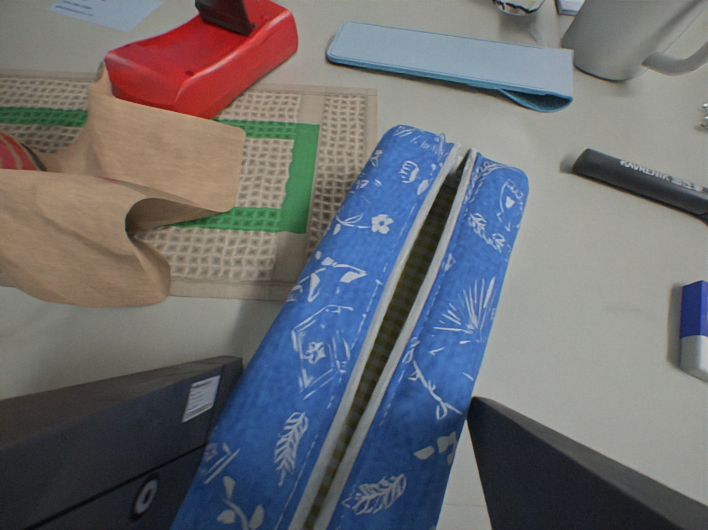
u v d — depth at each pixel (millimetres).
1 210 117
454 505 130
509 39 278
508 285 174
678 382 154
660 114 241
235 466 82
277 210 187
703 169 217
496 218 118
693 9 207
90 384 57
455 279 107
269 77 244
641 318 168
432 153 130
